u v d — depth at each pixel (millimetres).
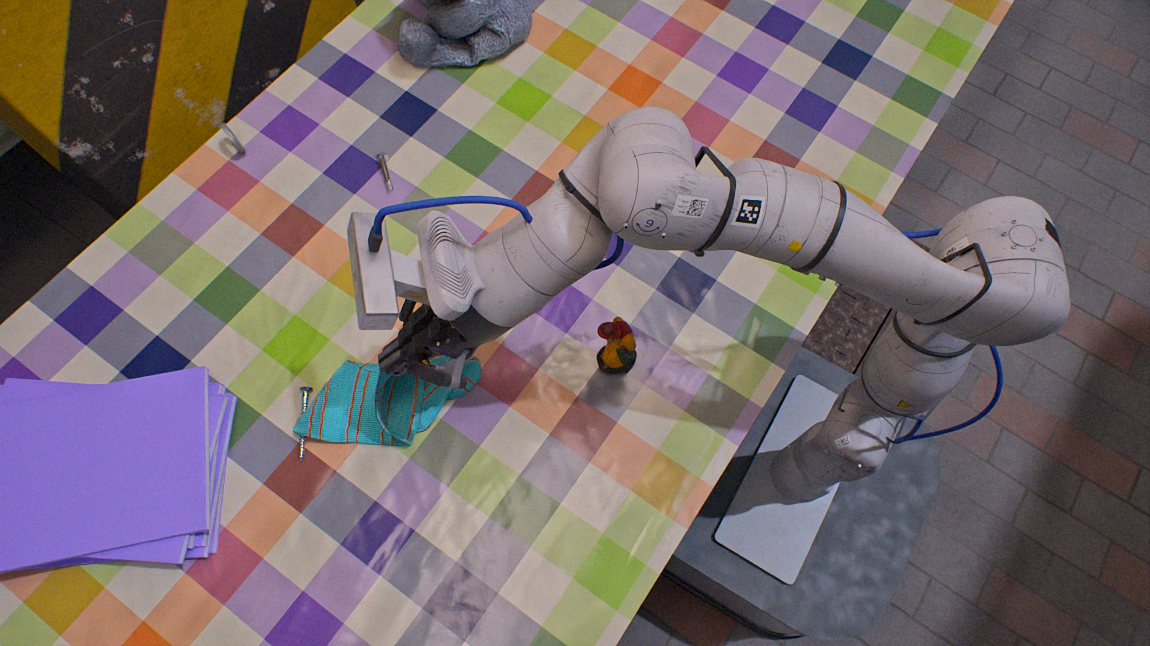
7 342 777
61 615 676
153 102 854
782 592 1150
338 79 930
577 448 757
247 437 748
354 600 691
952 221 575
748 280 841
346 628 682
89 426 691
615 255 583
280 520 717
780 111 938
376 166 882
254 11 904
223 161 876
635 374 791
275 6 927
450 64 937
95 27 748
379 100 920
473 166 887
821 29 996
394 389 758
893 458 1242
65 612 678
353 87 926
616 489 742
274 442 747
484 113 919
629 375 790
